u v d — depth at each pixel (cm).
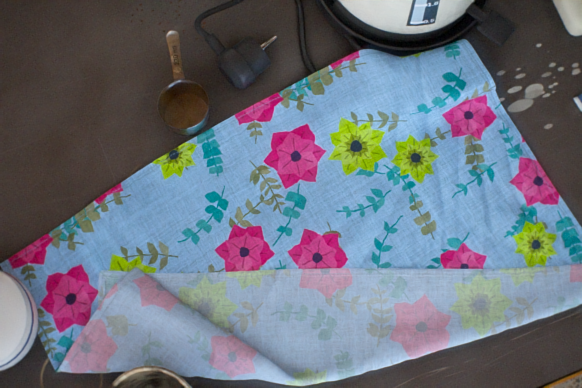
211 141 94.4
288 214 92.7
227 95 95.6
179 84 93.2
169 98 94.8
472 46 97.0
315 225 92.4
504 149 94.3
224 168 93.8
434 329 89.5
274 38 93.7
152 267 91.5
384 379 89.3
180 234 92.2
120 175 93.7
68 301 90.7
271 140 94.3
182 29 97.3
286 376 87.0
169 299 89.0
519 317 89.5
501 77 96.2
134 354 88.0
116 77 96.0
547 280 91.0
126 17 97.6
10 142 94.4
